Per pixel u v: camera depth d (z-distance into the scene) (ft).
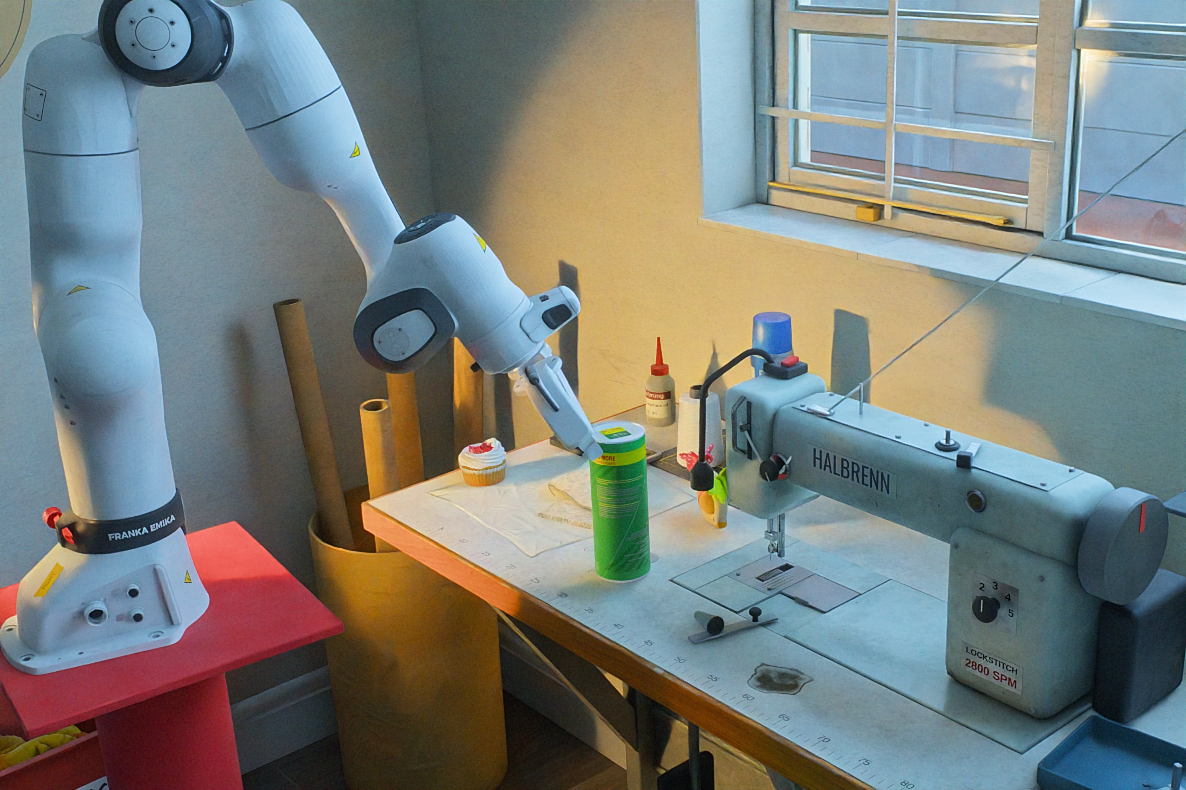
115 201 4.667
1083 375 5.389
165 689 4.823
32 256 4.831
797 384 5.184
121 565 5.006
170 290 7.679
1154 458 5.246
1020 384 5.624
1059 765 4.223
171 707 5.202
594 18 7.030
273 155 4.744
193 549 5.779
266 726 8.703
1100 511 4.168
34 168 4.601
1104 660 4.386
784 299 6.519
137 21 4.311
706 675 4.811
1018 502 4.328
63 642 4.982
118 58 4.364
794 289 6.453
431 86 8.310
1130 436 5.300
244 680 8.583
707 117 6.665
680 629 5.108
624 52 6.924
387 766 8.076
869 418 4.913
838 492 4.911
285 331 7.731
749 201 6.981
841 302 6.250
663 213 7.013
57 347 4.551
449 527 6.003
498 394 8.626
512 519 6.039
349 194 5.129
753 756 4.561
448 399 9.054
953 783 4.188
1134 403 5.250
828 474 4.921
